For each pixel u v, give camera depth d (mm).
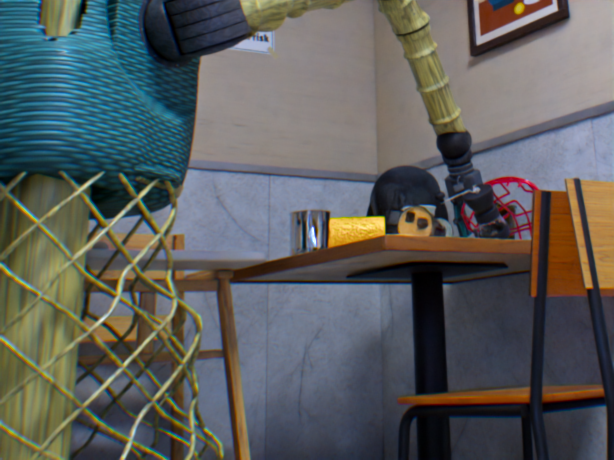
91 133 1490
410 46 2248
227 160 2890
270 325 2808
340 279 2480
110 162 1519
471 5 2918
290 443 2733
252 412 2695
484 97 2826
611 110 2404
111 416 2468
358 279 2509
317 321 2904
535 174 2592
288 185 2989
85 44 1548
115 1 1721
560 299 2435
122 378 2513
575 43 2560
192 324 2670
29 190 1486
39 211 1473
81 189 1477
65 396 1367
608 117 2417
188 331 2657
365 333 2991
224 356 2147
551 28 2647
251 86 3019
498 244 1992
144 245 2433
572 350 2372
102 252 1901
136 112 1581
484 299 2665
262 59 3074
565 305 2418
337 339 2926
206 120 2889
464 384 2668
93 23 1592
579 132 2489
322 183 3066
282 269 2123
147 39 1756
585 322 2355
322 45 3234
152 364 2571
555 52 2616
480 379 2619
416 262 2152
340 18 3316
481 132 2808
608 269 1599
